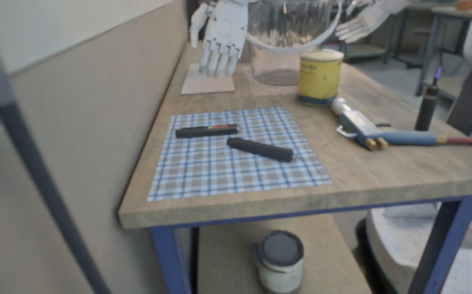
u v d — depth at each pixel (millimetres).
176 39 1373
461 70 3780
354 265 1113
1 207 232
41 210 281
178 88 968
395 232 1091
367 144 561
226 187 485
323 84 734
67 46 357
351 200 474
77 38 385
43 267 277
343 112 657
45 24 315
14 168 250
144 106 694
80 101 379
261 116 730
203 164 550
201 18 587
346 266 1111
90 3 436
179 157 577
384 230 1074
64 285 309
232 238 1261
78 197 353
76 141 360
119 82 534
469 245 1023
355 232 1366
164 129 696
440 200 534
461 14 2392
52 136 310
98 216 402
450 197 532
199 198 465
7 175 242
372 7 981
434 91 573
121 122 526
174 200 464
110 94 485
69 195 333
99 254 395
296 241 1014
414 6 3865
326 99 755
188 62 1285
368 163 527
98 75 443
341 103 699
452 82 2870
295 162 541
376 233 1079
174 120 737
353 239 1446
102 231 410
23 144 209
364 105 763
